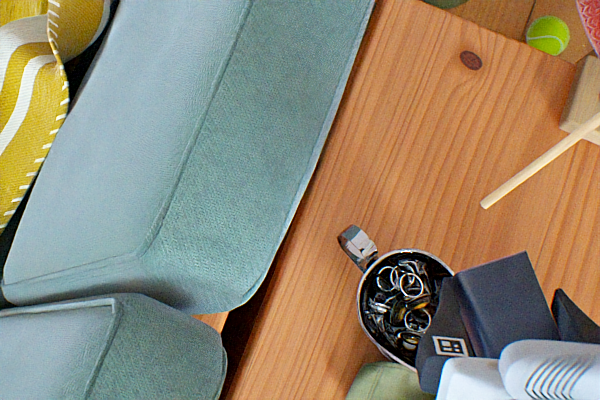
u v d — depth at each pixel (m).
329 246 0.945
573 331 0.706
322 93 0.761
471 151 0.974
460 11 1.878
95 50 1.364
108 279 0.817
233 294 0.735
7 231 1.303
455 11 1.878
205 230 0.723
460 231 0.956
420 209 0.958
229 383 0.958
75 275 0.905
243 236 0.730
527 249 0.957
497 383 0.627
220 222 0.726
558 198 0.970
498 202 0.965
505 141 0.979
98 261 0.831
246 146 0.738
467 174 0.969
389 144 0.970
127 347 0.699
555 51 1.824
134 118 0.854
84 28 1.245
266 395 0.912
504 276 0.737
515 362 0.559
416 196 0.961
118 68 1.033
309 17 0.765
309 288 0.935
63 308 0.870
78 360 0.715
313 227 0.948
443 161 0.970
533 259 0.956
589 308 0.949
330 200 0.954
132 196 0.776
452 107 0.982
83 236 0.863
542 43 1.819
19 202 1.238
